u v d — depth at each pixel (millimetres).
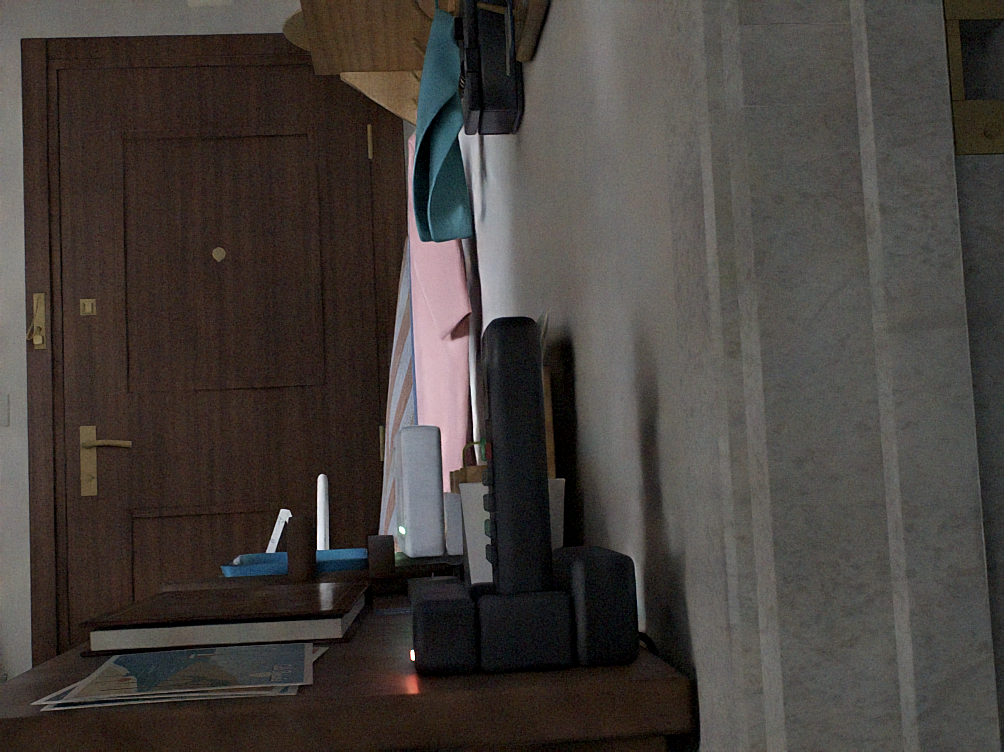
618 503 790
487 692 536
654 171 641
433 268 2000
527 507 609
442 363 2058
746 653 468
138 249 3395
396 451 1436
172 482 3349
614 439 795
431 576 1054
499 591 610
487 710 534
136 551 3327
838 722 444
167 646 721
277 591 873
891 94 453
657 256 643
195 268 3401
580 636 583
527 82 1201
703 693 519
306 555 1026
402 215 3444
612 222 770
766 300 456
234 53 3449
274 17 3479
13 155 3396
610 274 784
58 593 3304
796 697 444
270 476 3369
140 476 3344
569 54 920
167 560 3331
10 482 3323
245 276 3409
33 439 3323
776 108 462
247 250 3416
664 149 616
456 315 1923
